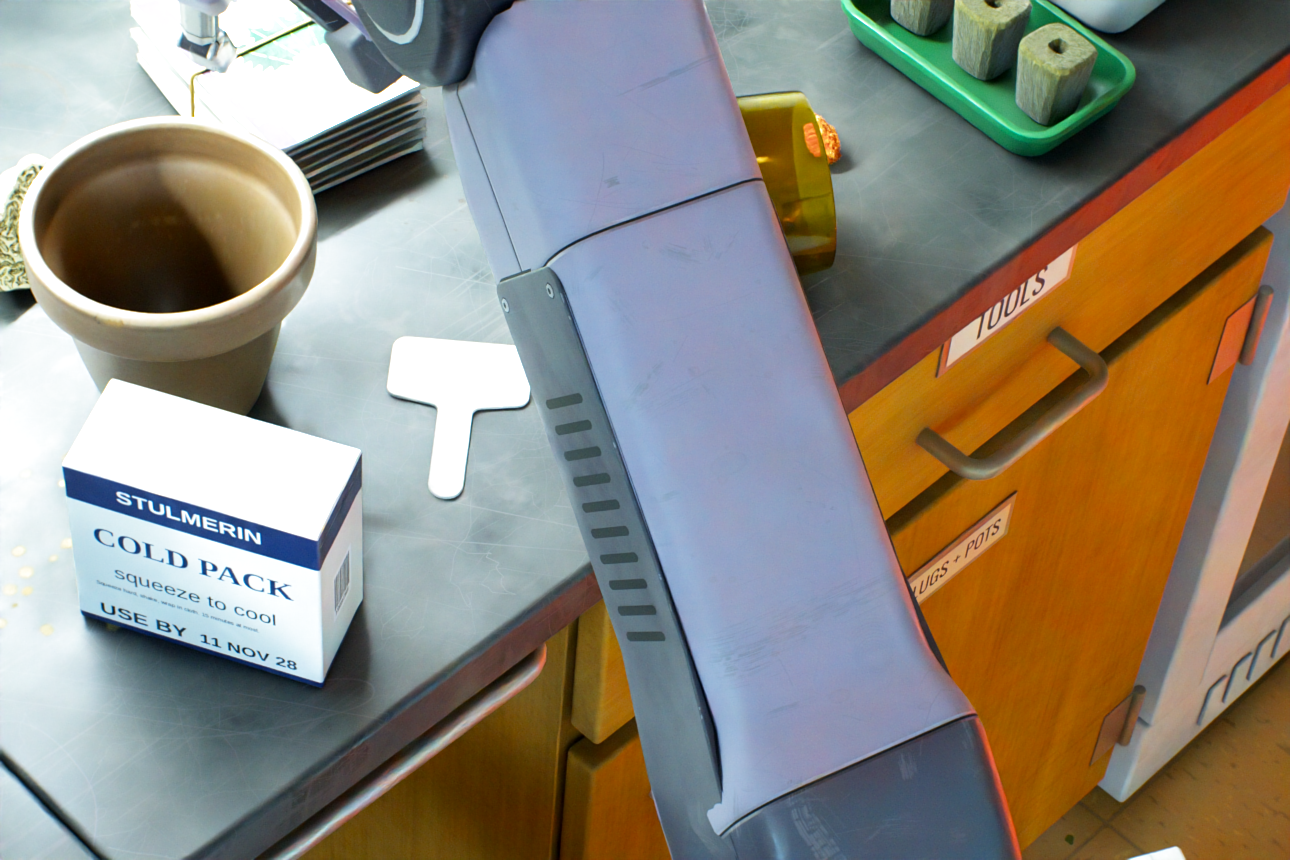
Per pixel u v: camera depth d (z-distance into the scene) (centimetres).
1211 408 178.7
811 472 76.2
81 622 116.3
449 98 77.3
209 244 123.2
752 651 75.3
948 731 76.4
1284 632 223.7
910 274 131.4
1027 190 135.3
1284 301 179.8
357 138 131.5
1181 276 161.6
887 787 75.7
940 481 155.5
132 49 137.3
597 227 74.5
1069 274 149.2
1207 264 163.5
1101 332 157.6
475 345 126.7
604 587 79.2
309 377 125.2
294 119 129.5
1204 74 141.2
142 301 124.3
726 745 75.5
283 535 108.5
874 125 137.3
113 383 112.1
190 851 110.0
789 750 75.2
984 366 148.4
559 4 74.4
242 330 114.9
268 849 119.6
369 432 123.5
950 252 132.4
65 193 119.2
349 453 110.7
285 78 131.0
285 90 130.5
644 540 75.5
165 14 133.3
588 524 78.7
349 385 125.1
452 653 116.6
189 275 124.3
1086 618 184.6
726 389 75.5
